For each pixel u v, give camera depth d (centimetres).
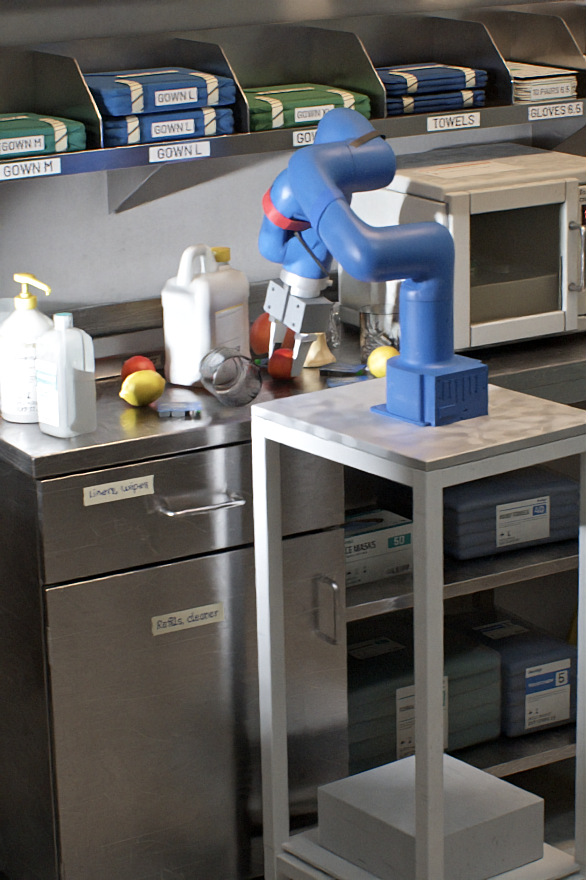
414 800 368.9
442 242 345.7
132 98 375.2
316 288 380.5
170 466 361.3
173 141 379.4
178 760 373.6
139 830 372.6
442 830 345.5
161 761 372.0
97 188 403.4
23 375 364.7
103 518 357.1
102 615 360.6
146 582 363.5
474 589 400.3
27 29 390.2
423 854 345.6
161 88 378.0
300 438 352.3
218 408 373.1
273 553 365.3
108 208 404.2
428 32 430.2
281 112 390.8
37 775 370.2
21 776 376.1
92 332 405.8
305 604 380.0
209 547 368.1
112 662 363.3
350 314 420.8
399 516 405.7
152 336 409.5
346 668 387.0
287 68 416.4
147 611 364.7
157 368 398.1
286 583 377.1
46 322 365.7
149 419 367.6
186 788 375.6
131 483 358.3
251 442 368.3
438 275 346.2
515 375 392.3
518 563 406.9
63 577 355.6
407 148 434.7
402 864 359.9
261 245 378.5
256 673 377.9
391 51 427.0
